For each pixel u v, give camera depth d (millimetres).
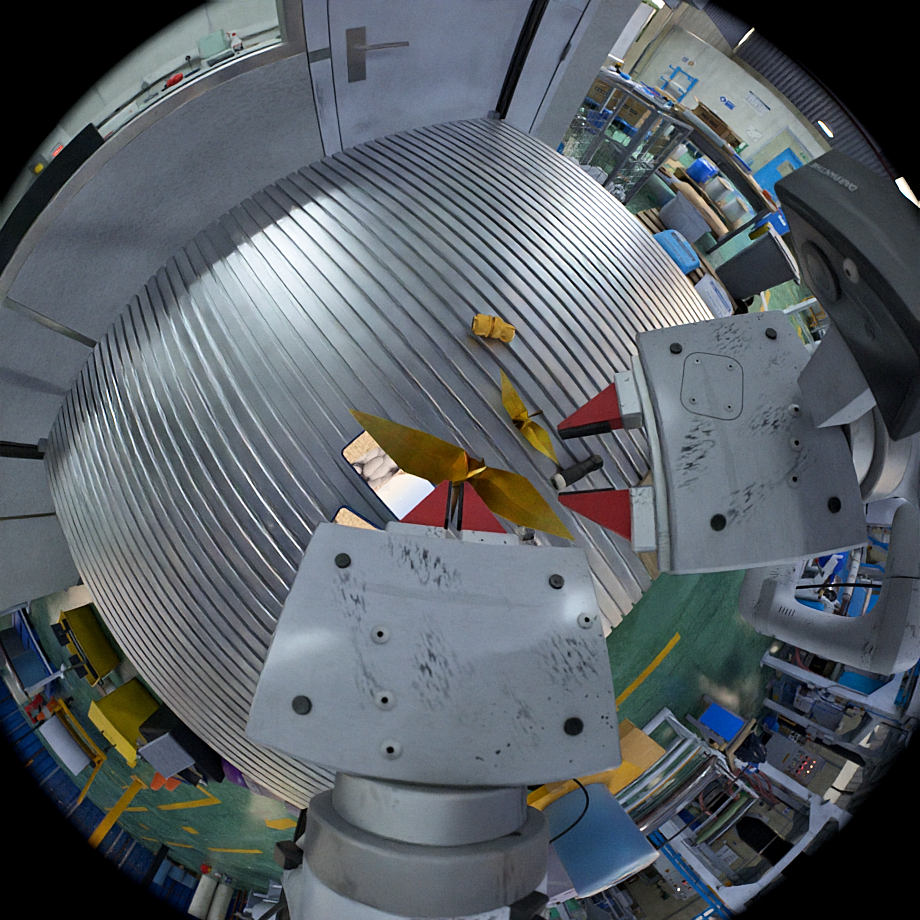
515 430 424
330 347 395
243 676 332
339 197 390
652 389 106
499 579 99
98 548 277
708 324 94
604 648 79
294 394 373
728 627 1507
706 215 1434
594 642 81
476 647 79
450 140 437
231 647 334
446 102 439
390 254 403
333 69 196
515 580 99
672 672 1382
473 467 166
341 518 370
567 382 443
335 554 98
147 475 320
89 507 276
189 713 296
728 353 86
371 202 400
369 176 401
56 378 250
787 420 64
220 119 168
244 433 368
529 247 447
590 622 85
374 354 395
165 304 334
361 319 401
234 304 355
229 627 337
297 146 376
